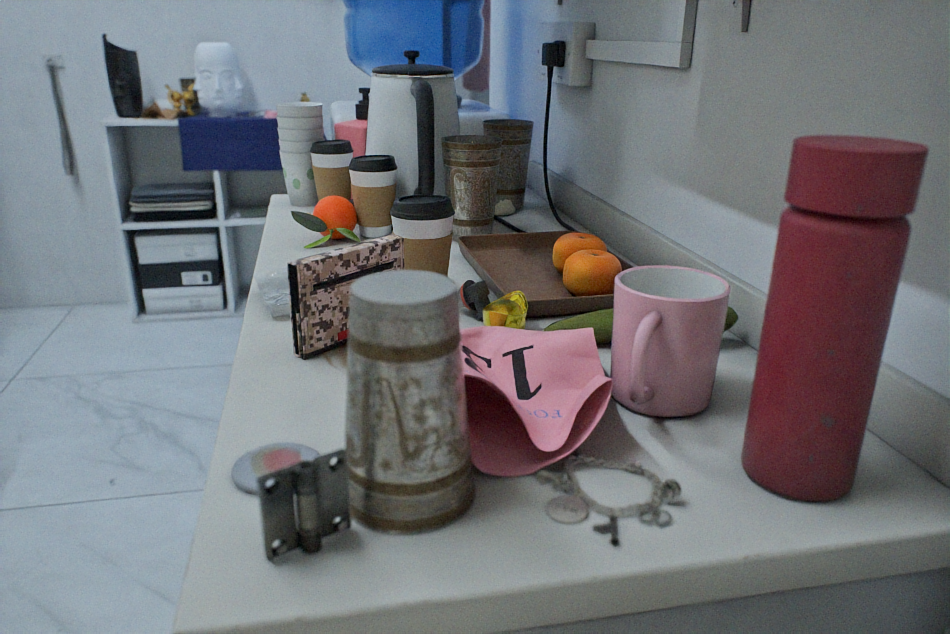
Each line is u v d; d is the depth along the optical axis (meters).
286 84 3.090
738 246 0.719
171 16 2.918
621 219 0.963
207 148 2.848
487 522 0.436
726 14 0.715
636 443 0.522
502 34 1.549
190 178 3.138
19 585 1.601
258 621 0.361
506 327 0.630
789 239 0.422
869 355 0.423
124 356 2.728
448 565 0.400
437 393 0.407
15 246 3.102
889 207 0.390
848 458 0.448
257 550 0.410
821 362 0.424
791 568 0.419
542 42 1.174
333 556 0.406
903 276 0.517
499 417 0.552
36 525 1.795
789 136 0.631
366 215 1.015
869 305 0.409
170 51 2.961
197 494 1.923
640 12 0.899
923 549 0.435
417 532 0.424
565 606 0.395
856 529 0.434
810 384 0.431
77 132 2.997
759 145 0.675
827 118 0.583
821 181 0.398
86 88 2.948
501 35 1.557
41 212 3.076
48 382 2.520
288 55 3.052
